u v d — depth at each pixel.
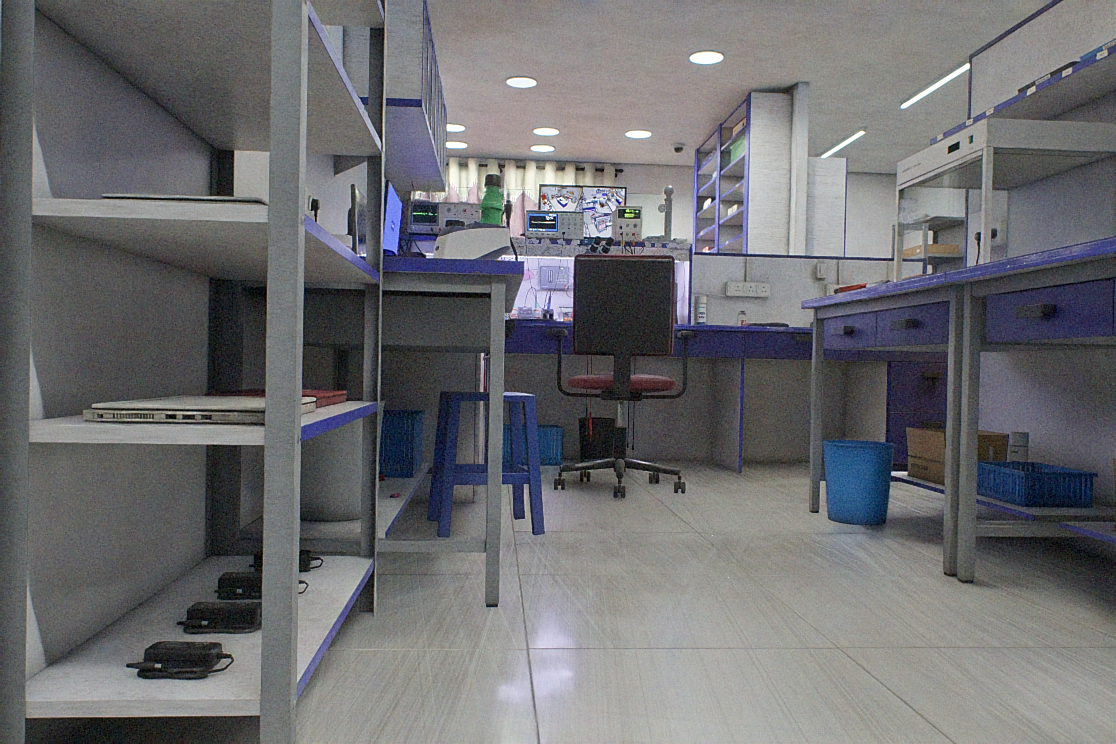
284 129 1.093
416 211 4.774
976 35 5.514
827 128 7.692
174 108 1.584
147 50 1.287
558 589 2.161
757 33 5.555
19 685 1.078
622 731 1.326
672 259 3.705
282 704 1.103
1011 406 3.173
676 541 2.797
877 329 2.857
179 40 1.244
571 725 1.344
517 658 1.649
